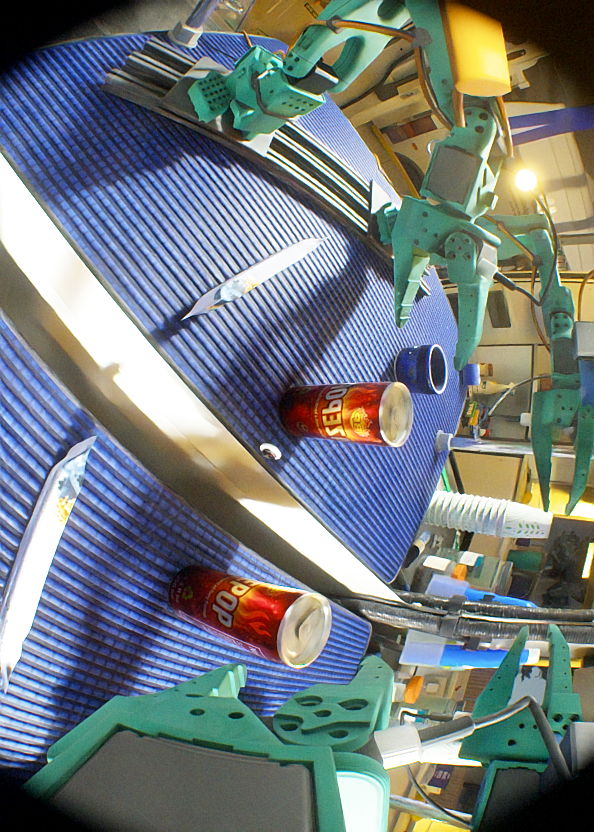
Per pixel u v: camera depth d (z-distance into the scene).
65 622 0.157
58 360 0.269
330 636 0.392
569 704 0.075
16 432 0.160
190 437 0.276
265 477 0.268
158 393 0.238
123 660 0.181
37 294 0.201
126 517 0.219
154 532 0.235
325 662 0.375
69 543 0.177
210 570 0.239
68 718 0.125
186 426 0.261
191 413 0.237
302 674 0.337
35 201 0.119
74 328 0.219
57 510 0.136
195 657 0.234
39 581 0.117
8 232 0.152
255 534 0.422
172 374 0.205
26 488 0.160
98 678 0.160
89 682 0.152
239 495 0.336
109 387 0.267
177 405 0.238
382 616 0.455
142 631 0.203
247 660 0.278
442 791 0.430
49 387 0.183
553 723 0.071
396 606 0.455
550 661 0.116
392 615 0.444
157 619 0.217
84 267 0.154
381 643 0.615
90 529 0.193
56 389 0.187
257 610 0.175
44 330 0.238
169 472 0.363
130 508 0.222
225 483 0.325
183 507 0.261
